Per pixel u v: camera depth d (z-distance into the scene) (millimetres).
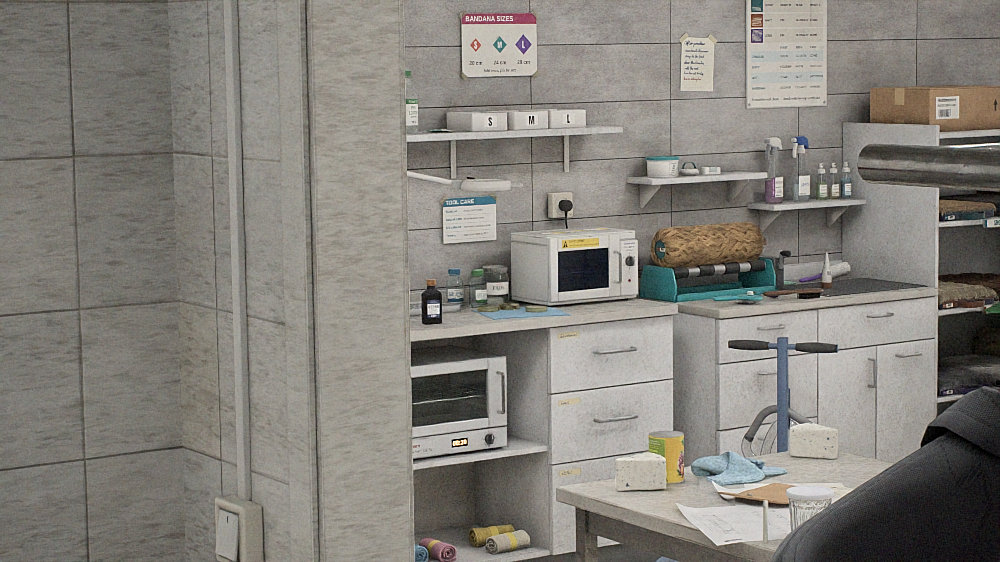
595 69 7250
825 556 1067
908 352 7483
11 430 2711
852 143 7858
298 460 2536
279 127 2540
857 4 7893
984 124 7756
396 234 2541
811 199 7802
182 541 2859
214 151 2697
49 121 2704
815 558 1063
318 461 2516
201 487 2805
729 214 7635
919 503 1103
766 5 7640
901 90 7688
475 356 6620
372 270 2526
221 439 2742
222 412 2733
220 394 2734
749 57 7617
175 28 2768
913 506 1101
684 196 7513
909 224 7638
